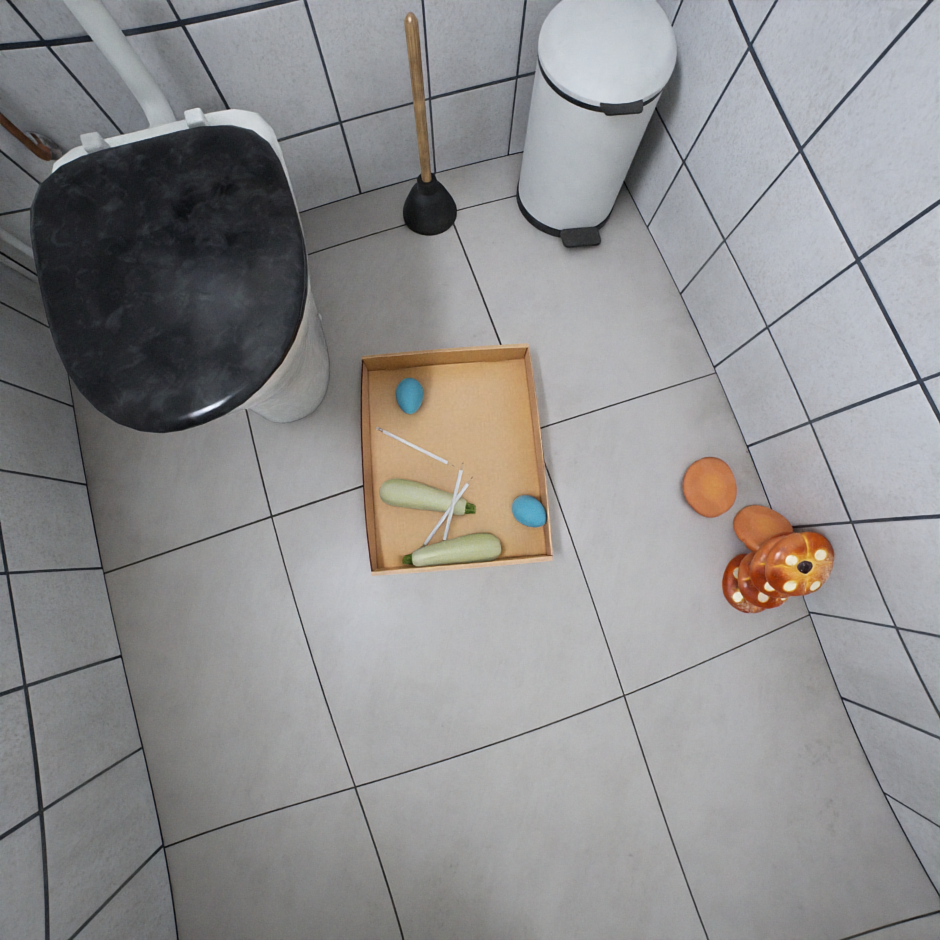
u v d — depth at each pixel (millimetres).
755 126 675
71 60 647
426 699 881
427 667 891
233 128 569
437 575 919
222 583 909
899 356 581
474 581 918
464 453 954
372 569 868
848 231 593
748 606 887
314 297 1009
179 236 538
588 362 992
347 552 923
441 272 1021
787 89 614
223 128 569
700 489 917
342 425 963
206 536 923
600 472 955
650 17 682
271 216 547
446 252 1030
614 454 961
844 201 586
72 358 515
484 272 1023
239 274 531
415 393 917
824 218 619
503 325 1002
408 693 882
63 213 543
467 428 962
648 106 721
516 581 919
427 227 1010
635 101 689
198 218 543
